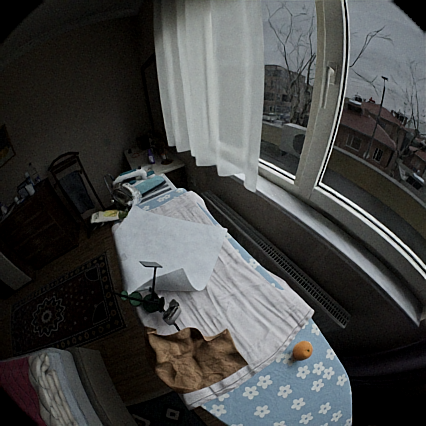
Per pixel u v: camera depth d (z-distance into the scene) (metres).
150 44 0.799
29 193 0.879
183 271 0.359
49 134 0.975
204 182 1.149
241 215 0.920
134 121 1.579
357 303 0.417
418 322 0.147
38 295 0.961
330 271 0.510
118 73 1.093
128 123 1.549
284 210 0.577
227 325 0.338
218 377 0.239
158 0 0.262
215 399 0.198
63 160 1.141
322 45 0.216
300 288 0.562
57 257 1.384
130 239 0.537
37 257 1.137
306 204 0.580
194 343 0.300
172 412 0.491
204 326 0.337
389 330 0.269
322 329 0.519
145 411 0.460
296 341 0.287
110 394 0.443
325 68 0.228
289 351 0.272
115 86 1.176
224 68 0.347
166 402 0.551
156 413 0.464
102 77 1.015
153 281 0.355
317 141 0.410
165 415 0.463
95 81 0.995
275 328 0.320
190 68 0.407
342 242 0.435
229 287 0.414
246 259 0.478
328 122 0.347
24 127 0.686
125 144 1.682
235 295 0.396
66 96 0.880
